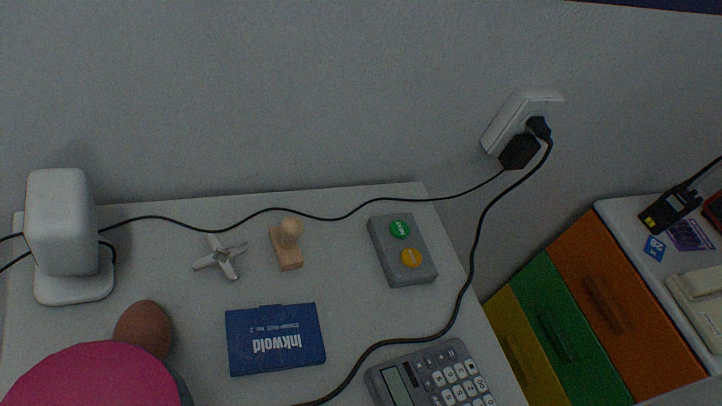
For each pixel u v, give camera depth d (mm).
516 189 977
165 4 454
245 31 503
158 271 593
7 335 508
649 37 700
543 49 656
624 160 1009
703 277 935
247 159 668
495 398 608
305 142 674
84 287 540
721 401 1229
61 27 444
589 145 913
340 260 670
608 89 779
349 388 568
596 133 884
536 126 707
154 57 497
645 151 1002
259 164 685
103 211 622
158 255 605
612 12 636
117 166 608
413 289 673
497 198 788
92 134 555
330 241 685
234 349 544
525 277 1319
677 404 1336
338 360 584
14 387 301
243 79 553
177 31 481
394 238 687
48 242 438
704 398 1268
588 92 770
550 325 1216
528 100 685
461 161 832
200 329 564
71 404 303
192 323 566
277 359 550
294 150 682
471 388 588
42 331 519
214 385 531
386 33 558
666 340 967
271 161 687
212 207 668
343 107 639
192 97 553
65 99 507
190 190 688
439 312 661
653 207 1045
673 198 1004
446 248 732
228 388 533
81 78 493
